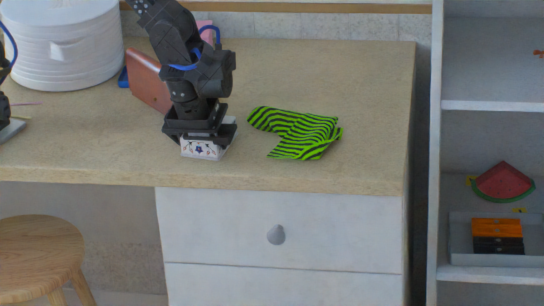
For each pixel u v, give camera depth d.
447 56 2.052
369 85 2.098
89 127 2.011
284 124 1.943
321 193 1.838
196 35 1.806
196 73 1.751
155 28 1.737
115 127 2.005
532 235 2.163
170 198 1.895
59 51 2.072
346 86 2.099
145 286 2.709
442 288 2.552
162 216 1.916
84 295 2.440
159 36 1.742
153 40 1.749
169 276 1.980
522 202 2.274
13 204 2.616
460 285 2.539
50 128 2.016
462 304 2.565
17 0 2.180
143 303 2.732
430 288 2.082
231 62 1.781
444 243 2.161
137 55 2.043
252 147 1.911
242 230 1.903
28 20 2.091
